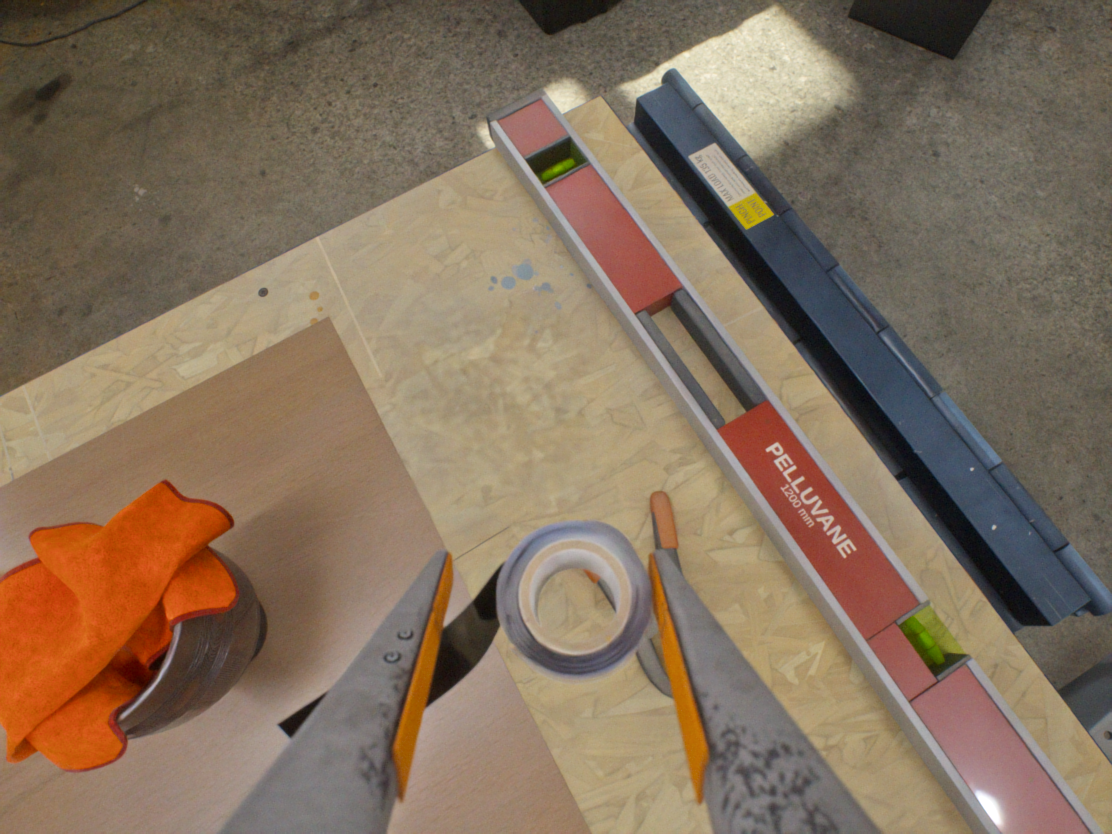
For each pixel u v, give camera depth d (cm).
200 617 38.4
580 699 49.3
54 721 35.4
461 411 57.1
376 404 57.7
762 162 177.1
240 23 204.0
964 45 186.0
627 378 57.2
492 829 46.7
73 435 58.4
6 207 186.5
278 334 60.5
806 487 50.5
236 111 192.8
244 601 43.2
